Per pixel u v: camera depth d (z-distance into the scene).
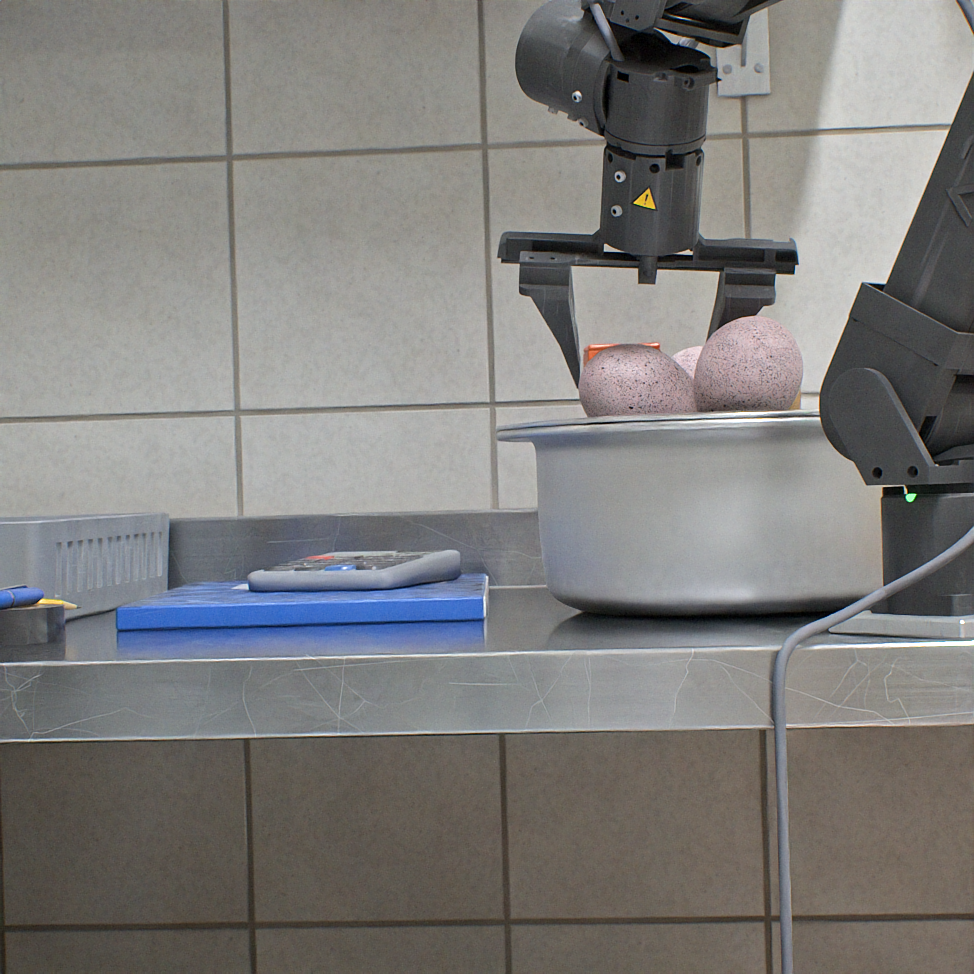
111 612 1.364
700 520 1.118
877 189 1.540
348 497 1.572
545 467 1.195
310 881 1.575
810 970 1.545
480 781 1.565
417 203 1.567
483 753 1.564
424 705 0.961
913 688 0.944
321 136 1.573
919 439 0.965
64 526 1.260
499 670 0.959
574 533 1.166
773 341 1.109
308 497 1.575
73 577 1.282
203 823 1.582
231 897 1.580
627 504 1.135
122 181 1.585
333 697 0.965
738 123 1.548
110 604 1.373
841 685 0.946
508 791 1.563
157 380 1.584
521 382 1.561
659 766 1.554
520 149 1.561
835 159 1.542
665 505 1.124
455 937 1.566
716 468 1.116
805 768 1.545
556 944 1.560
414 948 1.569
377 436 1.570
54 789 1.591
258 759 1.578
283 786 1.577
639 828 1.555
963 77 1.535
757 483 1.115
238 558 1.556
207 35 1.580
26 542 1.204
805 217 1.544
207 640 1.082
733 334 1.115
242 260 1.578
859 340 0.994
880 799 1.541
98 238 1.587
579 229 1.558
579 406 1.558
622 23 1.091
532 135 1.560
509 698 0.958
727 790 1.550
